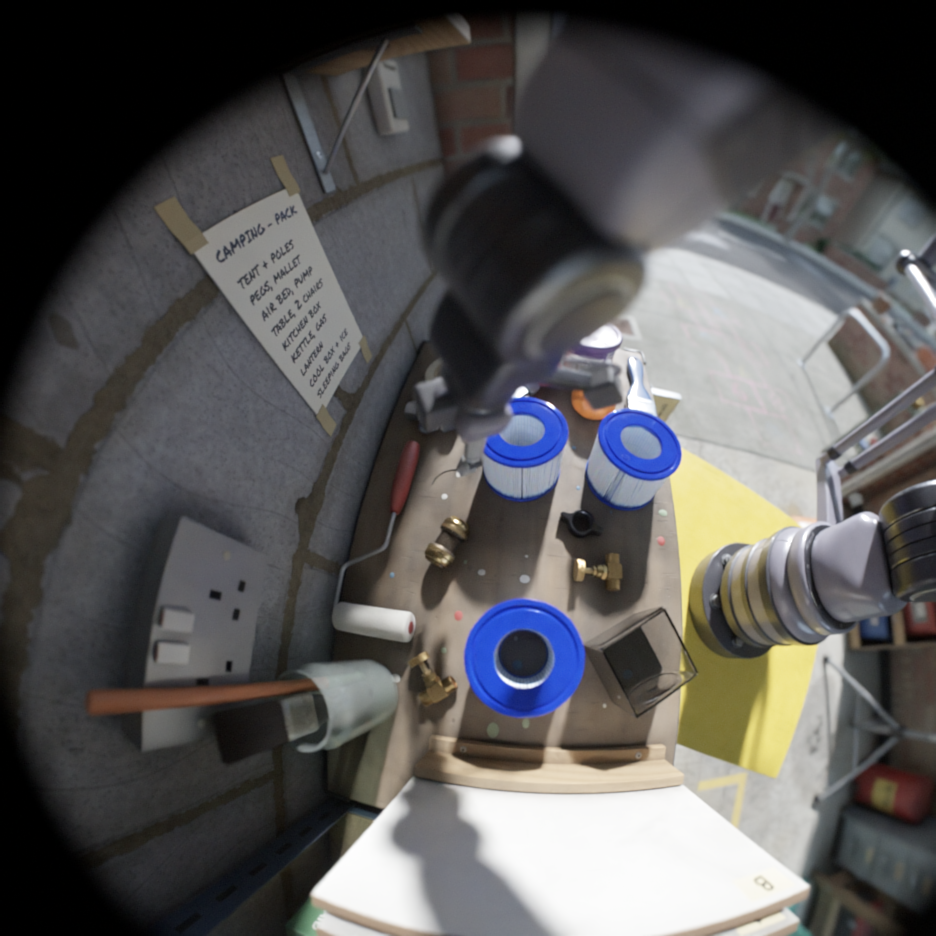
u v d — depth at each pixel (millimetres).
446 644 321
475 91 173
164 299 70
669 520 363
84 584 61
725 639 380
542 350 80
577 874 114
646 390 420
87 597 62
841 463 1488
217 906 67
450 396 151
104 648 69
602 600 334
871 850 496
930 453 681
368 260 254
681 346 1781
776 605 269
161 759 89
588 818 178
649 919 74
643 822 165
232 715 124
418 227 334
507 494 363
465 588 340
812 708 1011
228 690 129
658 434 306
